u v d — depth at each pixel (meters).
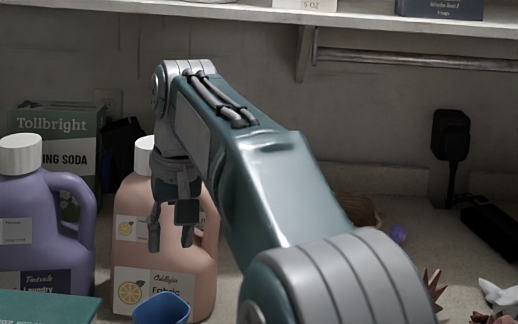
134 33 1.198
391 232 1.015
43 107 0.992
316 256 0.273
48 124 0.981
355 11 0.881
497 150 1.274
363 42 1.226
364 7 0.951
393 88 1.243
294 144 0.369
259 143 0.360
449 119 1.206
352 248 0.283
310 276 0.258
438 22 0.823
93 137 0.992
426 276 0.771
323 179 0.347
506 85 1.255
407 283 0.269
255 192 0.324
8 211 0.716
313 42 0.878
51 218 0.751
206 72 0.579
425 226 1.093
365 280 0.263
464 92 1.252
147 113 1.222
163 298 0.691
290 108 1.237
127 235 0.750
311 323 0.238
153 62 1.208
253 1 0.910
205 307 0.772
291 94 1.233
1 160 0.725
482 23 0.853
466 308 0.849
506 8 1.144
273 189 0.328
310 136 1.247
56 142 0.987
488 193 1.233
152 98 0.579
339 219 0.317
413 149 1.263
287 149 0.363
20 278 0.728
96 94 1.205
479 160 1.275
